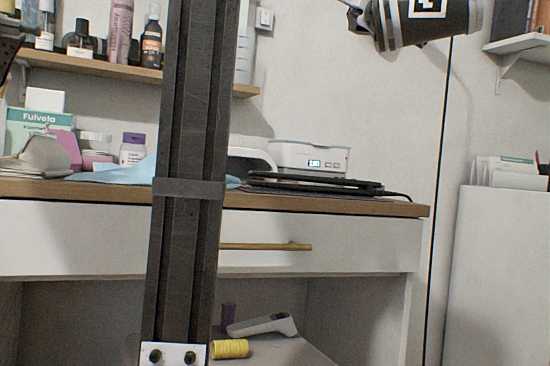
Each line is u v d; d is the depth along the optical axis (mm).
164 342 409
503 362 1340
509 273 1340
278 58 1278
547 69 1668
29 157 686
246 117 1254
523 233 1307
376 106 1409
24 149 691
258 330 928
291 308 1345
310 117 1327
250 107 1256
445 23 372
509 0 1480
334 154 1162
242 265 780
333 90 1350
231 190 818
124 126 1137
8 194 641
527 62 1631
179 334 409
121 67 1013
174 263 407
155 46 1060
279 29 1273
